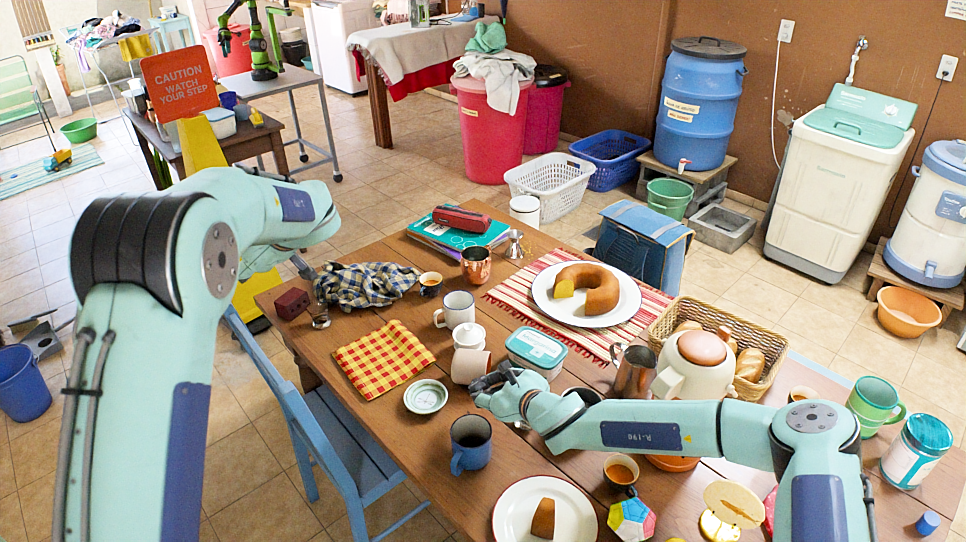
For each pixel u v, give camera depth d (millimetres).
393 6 4803
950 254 2248
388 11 4893
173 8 6144
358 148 4335
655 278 1677
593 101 4008
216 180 438
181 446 327
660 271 1662
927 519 835
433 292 1434
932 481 932
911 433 883
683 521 912
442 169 3961
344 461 1395
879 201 2416
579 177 3190
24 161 4460
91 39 4195
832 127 2368
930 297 2353
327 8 5093
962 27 2150
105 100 5915
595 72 3885
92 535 284
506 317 1383
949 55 2247
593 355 1262
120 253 328
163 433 320
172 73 1879
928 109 2419
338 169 3755
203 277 354
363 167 4021
